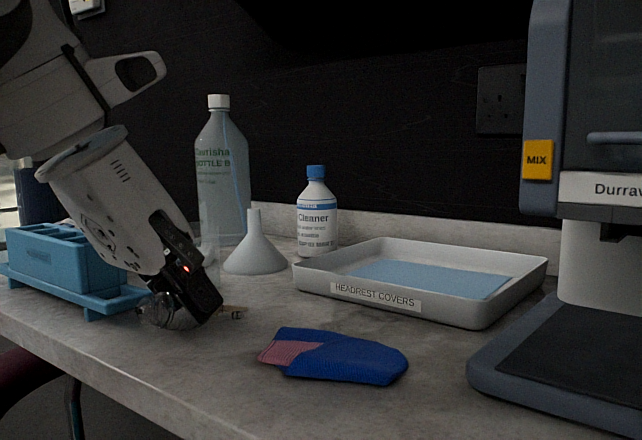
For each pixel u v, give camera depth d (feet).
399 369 1.234
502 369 1.100
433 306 1.557
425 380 1.210
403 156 2.462
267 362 1.287
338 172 2.718
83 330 1.558
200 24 3.191
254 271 2.153
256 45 2.931
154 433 3.320
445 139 2.316
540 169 1.172
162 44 3.453
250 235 2.237
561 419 1.037
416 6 2.300
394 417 1.053
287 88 2.841
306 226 2.399
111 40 3.817
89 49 4.025
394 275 2.049
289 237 2.975
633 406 0.944
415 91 2.370
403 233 2.485
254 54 2.952
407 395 1.141
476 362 1.155
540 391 1.034
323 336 1.388
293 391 1.164
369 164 2.588
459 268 2.171
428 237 2.405
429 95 2.330
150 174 1.256
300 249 2.455
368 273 2.080
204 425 1.088
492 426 1.016
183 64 3.352
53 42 1.086
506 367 1.103
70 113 1.114
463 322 1.507
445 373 1.244
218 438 1.064
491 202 2.233
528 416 1.050
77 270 1.618
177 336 1.500
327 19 2.605
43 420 2.736
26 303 1.823
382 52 2.443
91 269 1.651
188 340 1.469
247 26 2.950
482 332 1.501
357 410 1.081
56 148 1.160
